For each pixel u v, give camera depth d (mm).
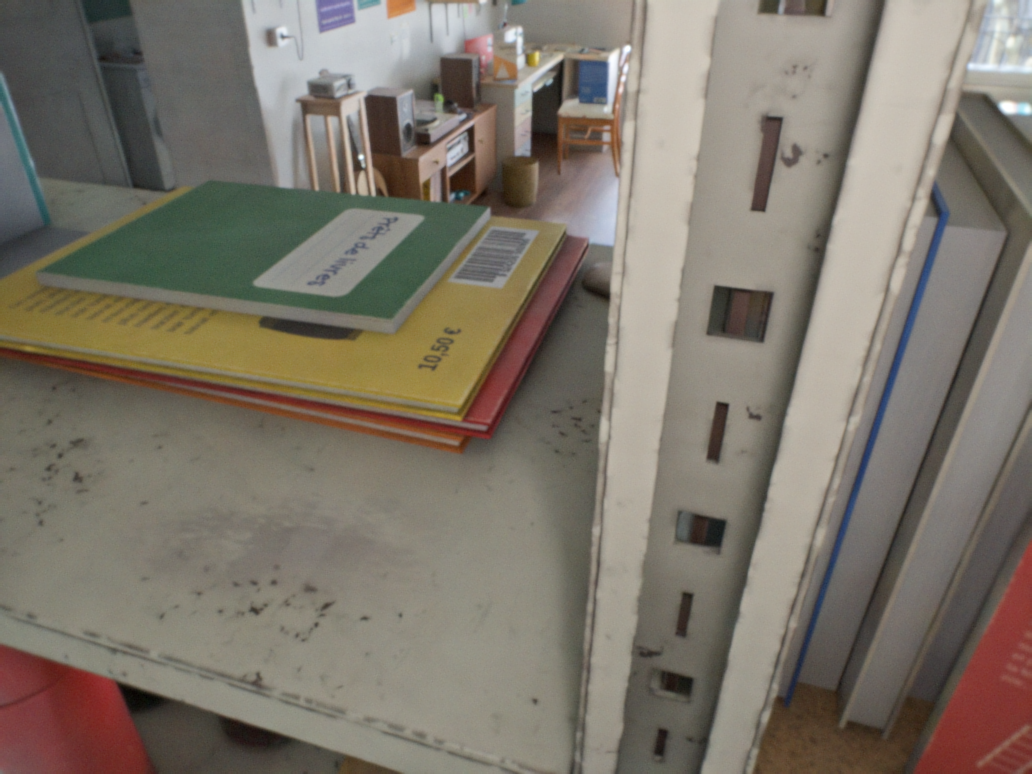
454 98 4972
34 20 4121
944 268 257
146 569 290
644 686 231
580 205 5236
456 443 350
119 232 483
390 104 3969
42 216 583
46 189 660
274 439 358
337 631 265
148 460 346
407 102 4051
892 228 112
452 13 5379
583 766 211
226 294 408
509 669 252
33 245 550
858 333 122
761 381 165
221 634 265
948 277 258
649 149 117
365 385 347
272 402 372
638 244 126
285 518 313
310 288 414
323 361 365
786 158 140
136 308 412
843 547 329
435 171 4325
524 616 271
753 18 130
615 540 162
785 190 143
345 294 408
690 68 109
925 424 288
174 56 3505
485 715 238
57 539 304
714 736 186
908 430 292
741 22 131
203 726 637
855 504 316
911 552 296
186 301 414
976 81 5638
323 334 387
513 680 249
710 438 182
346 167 3543
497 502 321
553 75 5877
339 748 252
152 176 5446
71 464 343
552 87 6576
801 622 341
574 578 286
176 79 3565
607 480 154
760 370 164
